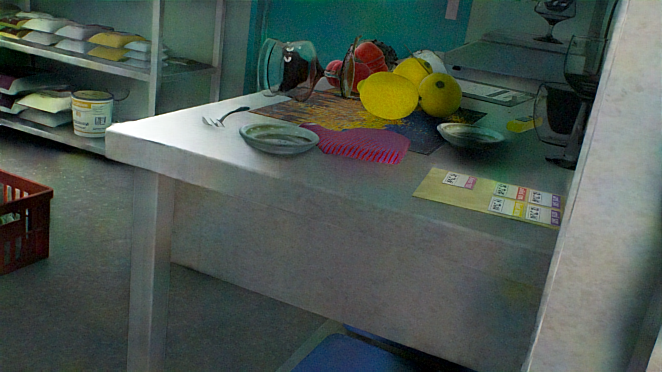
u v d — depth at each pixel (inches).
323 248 31.24
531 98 55.95
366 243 30.19
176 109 131.25
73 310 76.59
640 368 19.65
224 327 77.35
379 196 27.43
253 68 122.24
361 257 30.49
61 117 125.00
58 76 136.17
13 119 126.34
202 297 83.21
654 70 19.26
